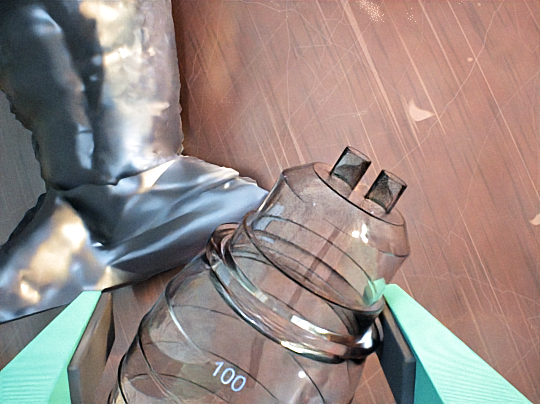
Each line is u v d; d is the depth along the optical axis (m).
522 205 0.234
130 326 0.305
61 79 0.253
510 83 0.235
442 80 0.246
